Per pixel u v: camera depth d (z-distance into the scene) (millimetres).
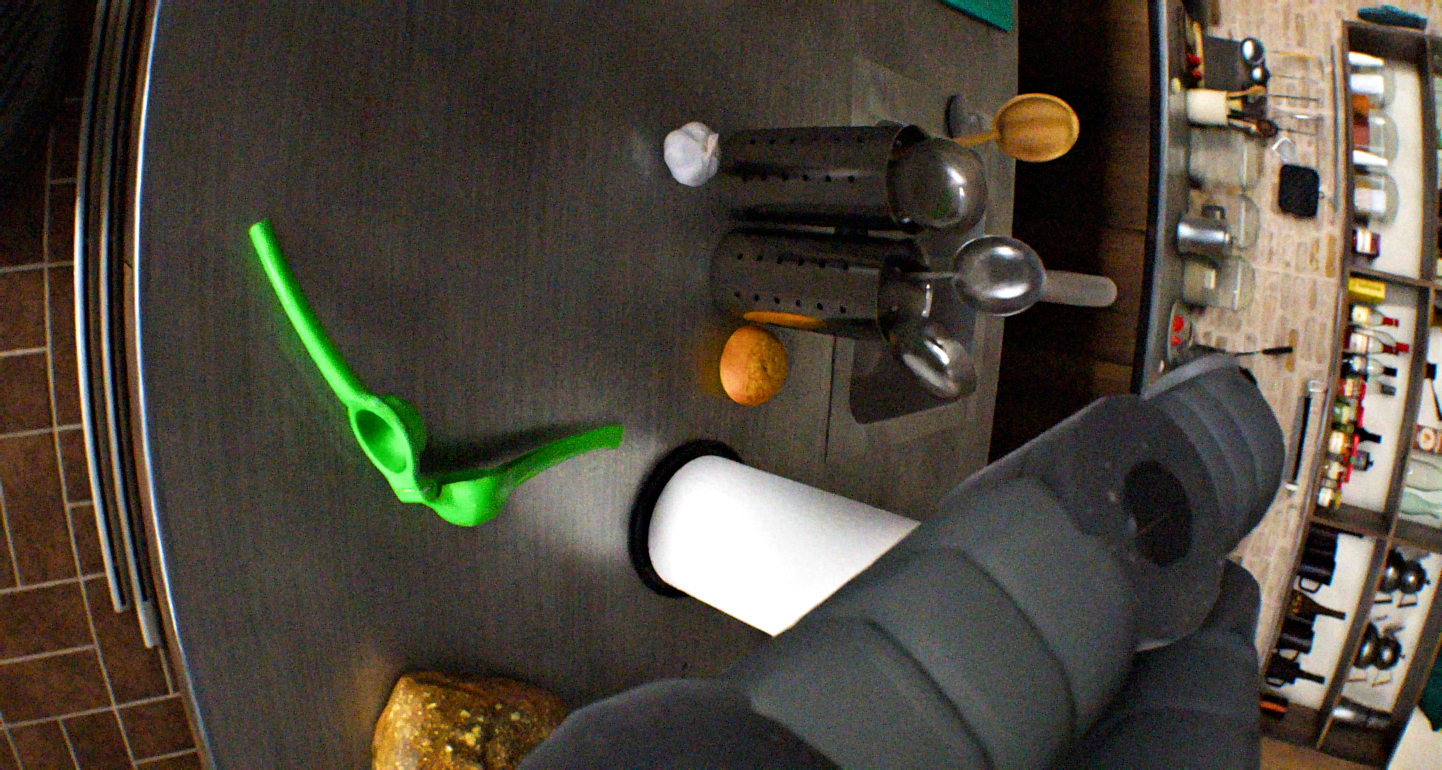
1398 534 1742
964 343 1096
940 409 1044
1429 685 1573
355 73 434
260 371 430
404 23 448
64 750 978
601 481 647
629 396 652
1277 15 2029
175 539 400
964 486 57
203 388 404
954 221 490
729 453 742
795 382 806
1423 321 1664
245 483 433
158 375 380
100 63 892
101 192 954
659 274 650
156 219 362
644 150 613
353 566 498
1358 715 1820
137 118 702
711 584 636
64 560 987
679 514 662
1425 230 1679
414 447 456
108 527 1047
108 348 1009
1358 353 2007
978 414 1144
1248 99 2123
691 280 677
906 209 523
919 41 869
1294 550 2242
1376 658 1812
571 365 604
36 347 913
